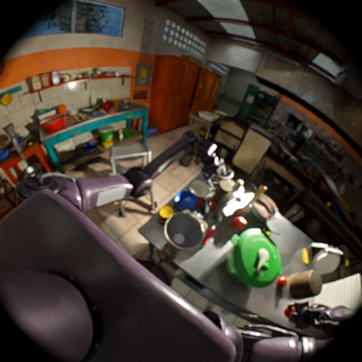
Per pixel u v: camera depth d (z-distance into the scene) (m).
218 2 0.792
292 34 0.808
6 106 0.543
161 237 0.558
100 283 0.067
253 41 1.736
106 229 1.302
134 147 1.253
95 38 0.948
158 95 2.518
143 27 1.281
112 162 1.095
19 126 0.846
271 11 0.571
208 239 0.561
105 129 1.927
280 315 0.320
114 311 0.056
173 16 1.377
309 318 0.146
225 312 0.888
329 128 1.969
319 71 1.347
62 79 1.038
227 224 0.677
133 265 0.087
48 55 0.639
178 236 0.420
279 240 0.648
